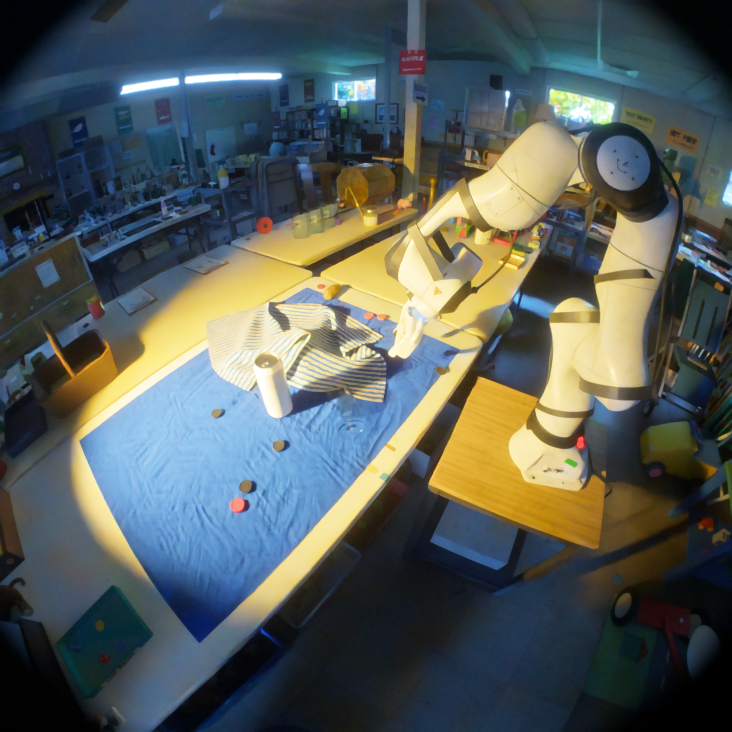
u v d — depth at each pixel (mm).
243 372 837
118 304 1201
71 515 490
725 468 791
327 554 522
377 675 767
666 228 285
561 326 526
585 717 518
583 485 625
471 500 628
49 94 1731
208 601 421
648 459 1262
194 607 407
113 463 614
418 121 1961
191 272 1398
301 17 2134
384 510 1282
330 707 668
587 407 527
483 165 3025
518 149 362
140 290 1282
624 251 348
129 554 459
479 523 995
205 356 921
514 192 391
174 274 1395
